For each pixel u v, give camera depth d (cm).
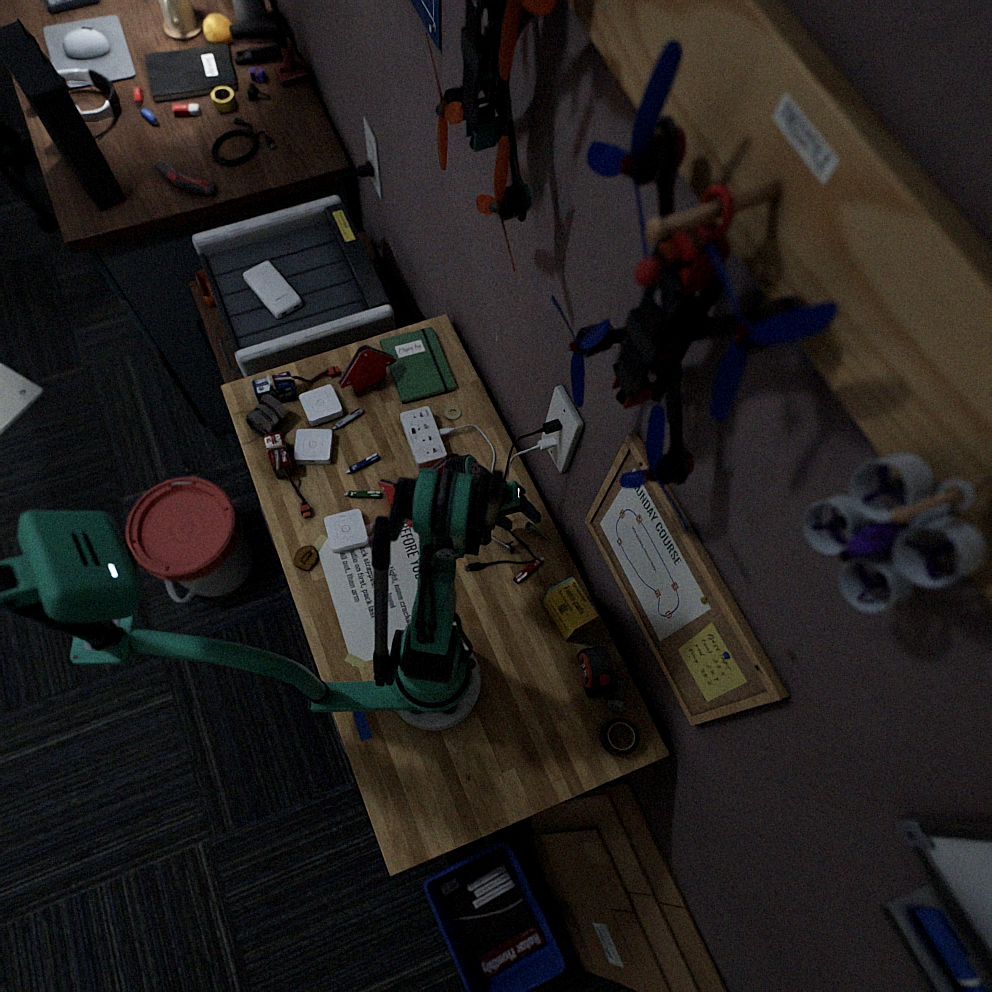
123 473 193.8
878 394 34.0
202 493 164.7
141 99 137.7
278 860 158.9
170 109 138.0
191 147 134.7
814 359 37.1
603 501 75.4
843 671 47.1
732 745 68.4
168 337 156.4
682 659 70.7
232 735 168.7
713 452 52.3
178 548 160.0
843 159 31.5
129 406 201.6
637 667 86.9
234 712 170.7
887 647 42.1
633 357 45.6
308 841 160.4
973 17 26.4
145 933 153.4
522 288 76.5
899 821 45.9
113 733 168.6
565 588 84.1
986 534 31.3
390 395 100.9
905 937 43.4
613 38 43.9
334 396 98.9
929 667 39.5
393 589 90.3
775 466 45.9
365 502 94.7
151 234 131.8
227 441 197.7
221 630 178.0
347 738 83.6
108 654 55.5
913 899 44.8
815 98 31.8
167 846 159.7
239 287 117.0
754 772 65.9
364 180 132.3
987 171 27.7
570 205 59.3
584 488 81.4
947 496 29.1
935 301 29.7
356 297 116.5
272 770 165.9
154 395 203.0
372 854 159.6
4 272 218.1
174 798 163.5
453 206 88.5
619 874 121.9
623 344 46.5
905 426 33.2
